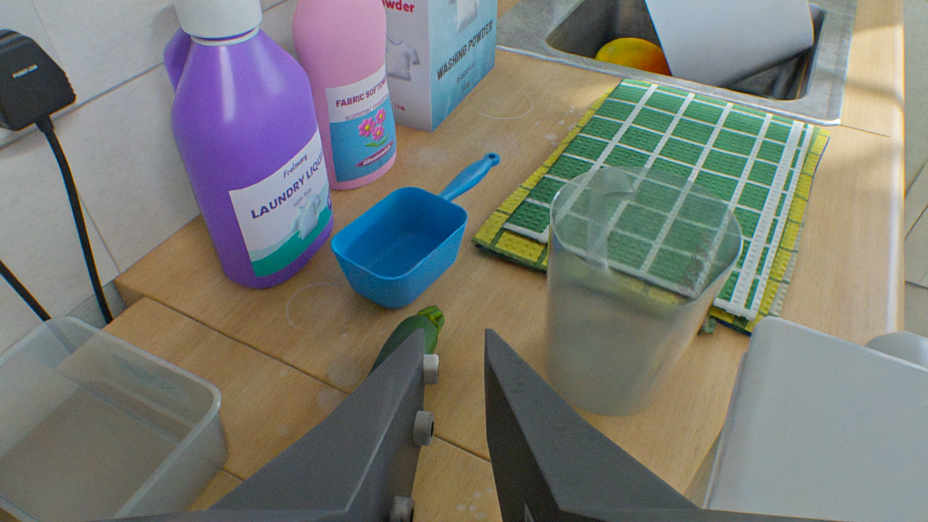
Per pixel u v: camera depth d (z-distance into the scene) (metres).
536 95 0.778
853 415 0.146
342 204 0.614
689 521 0.055
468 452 0.422
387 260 0.552
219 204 0.461
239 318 0.505
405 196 0.556
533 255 0.546
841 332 0.500
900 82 0.823
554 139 0.704
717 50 0.925
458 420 0.438
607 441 0.084
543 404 0.094
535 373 0.105
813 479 0.134
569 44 1.012
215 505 0.071
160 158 0.536
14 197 0.434
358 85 0.564
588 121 0.700
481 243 0.559
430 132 0.711
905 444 0.140
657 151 0.653
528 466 0.085
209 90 0.414
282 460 0.080
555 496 0.073
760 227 0.561
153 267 0.547
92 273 0.487
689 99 0.731
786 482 0.133
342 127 0.581
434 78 0.671
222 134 0.421
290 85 0.457
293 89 0.461
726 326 0.501
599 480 0.076
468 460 0.415
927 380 0.153
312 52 0.524
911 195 1.650
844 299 0.527
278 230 0.496
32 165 0.438
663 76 0.814
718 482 0.138
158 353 0.478
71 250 0.489
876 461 0.137
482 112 0.746
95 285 0.496
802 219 0.593
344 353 0.480
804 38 0.908
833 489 0.132
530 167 0.664
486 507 0.392
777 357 0.158
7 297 0.454
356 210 0.608
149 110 0.510
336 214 0.603
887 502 0.130
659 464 0.414
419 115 0.701
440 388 0.457
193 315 0.507
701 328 0.494
